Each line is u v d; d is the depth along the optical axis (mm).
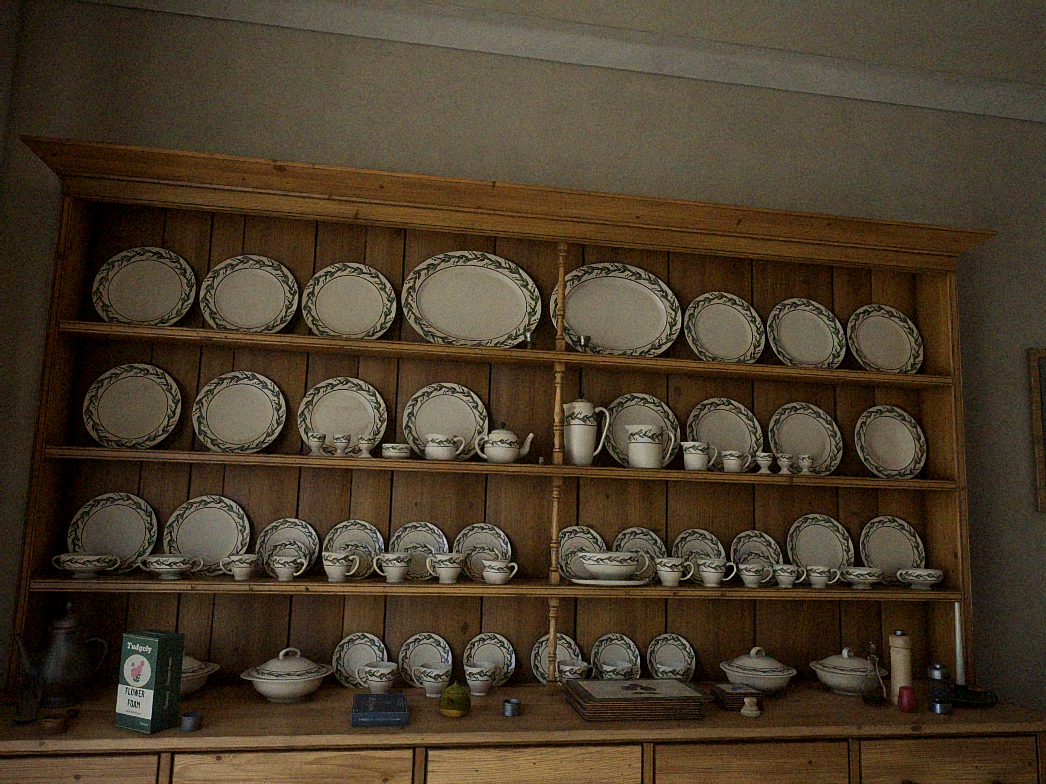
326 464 2070
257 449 2148
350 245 2325
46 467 1986
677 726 1861
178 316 2162
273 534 2176
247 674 1959
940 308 2505
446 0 2402
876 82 2726
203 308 2182
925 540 2515
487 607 2258
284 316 2219
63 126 2268
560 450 2197
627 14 2442
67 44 2300
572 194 2203
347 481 2237
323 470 2229
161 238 2235
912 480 2351
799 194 2648
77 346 2142
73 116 2276
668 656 2317
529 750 1808
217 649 2122
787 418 2481
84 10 2321
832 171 2681
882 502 2510
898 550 2480
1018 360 2710
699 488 2412
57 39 2297
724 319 2484
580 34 2533
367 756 1748
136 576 2032
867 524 2476
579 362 2223
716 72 2641
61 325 2002
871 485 2327
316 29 2427
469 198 2192
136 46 2333
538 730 1794
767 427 2476
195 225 2256
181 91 2339
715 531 2403
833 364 2478
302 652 2157
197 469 2172
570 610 2297
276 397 2213
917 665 2459
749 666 2181
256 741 1687
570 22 2487
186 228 2251
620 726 1846
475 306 2341
